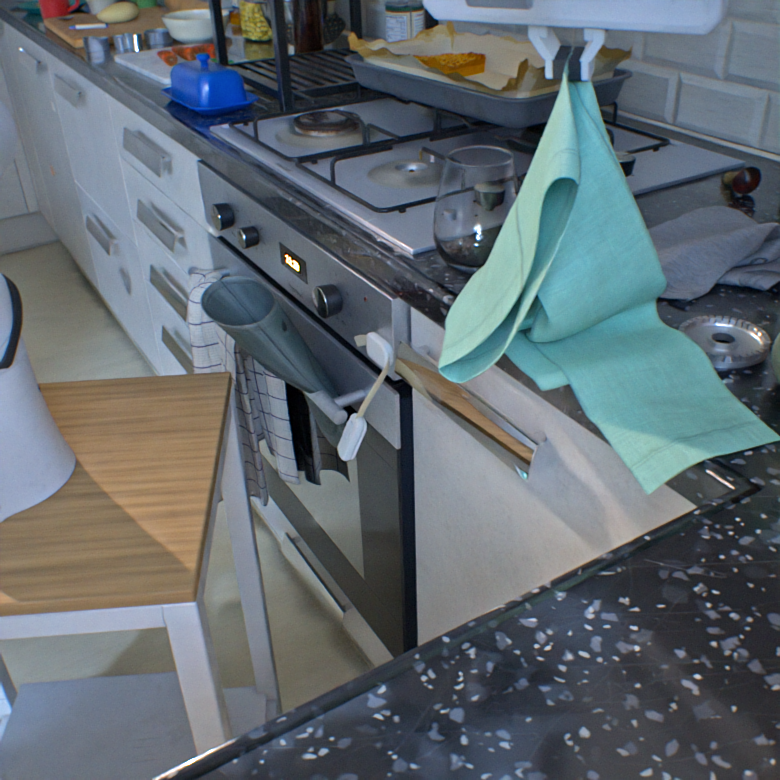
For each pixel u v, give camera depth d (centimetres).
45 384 105.8
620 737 40.5
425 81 118.8
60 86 205.1
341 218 99.0
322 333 109.9
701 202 100.2
